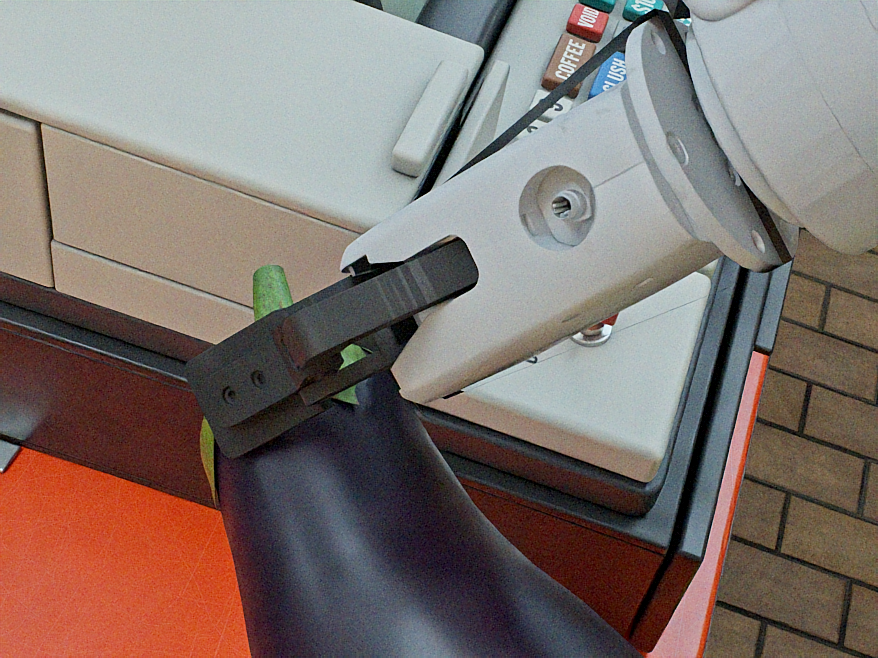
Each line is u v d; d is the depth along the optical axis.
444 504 0.415
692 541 0.661
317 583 0.393
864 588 1.884
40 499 0.717
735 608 1.821
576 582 0.695
